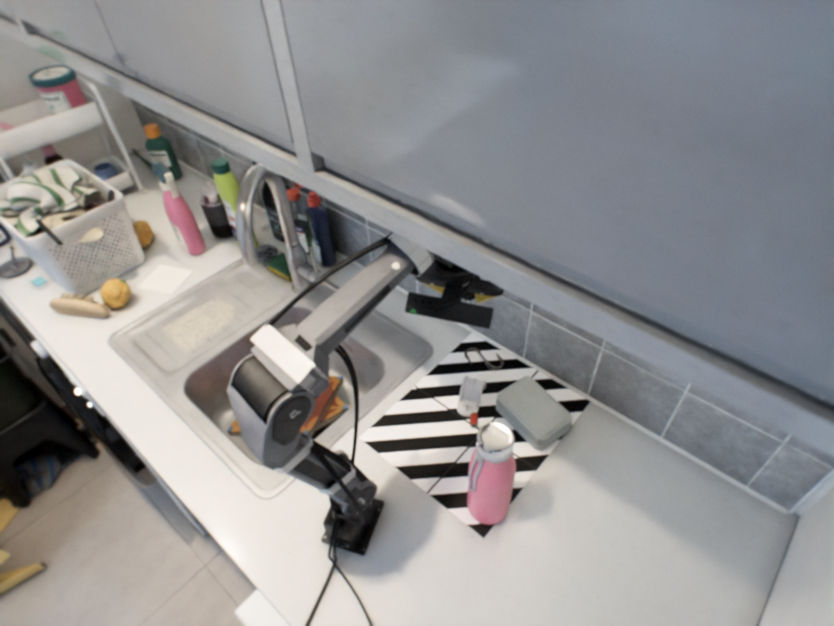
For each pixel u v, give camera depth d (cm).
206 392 119.0
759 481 88.0
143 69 73.0
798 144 26.6
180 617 162.9
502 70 35.5
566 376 106.3
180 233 137.5
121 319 126.0
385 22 39.9
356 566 83.9
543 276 45.2
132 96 81.6
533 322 103.8
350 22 42.3
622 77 30.5
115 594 168.3
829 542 68.3
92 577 172.3
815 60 24.3
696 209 31.9
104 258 131.7
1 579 172.5
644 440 98.1
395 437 100.3
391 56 41.4
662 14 27.4
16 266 141.6
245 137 65.6
